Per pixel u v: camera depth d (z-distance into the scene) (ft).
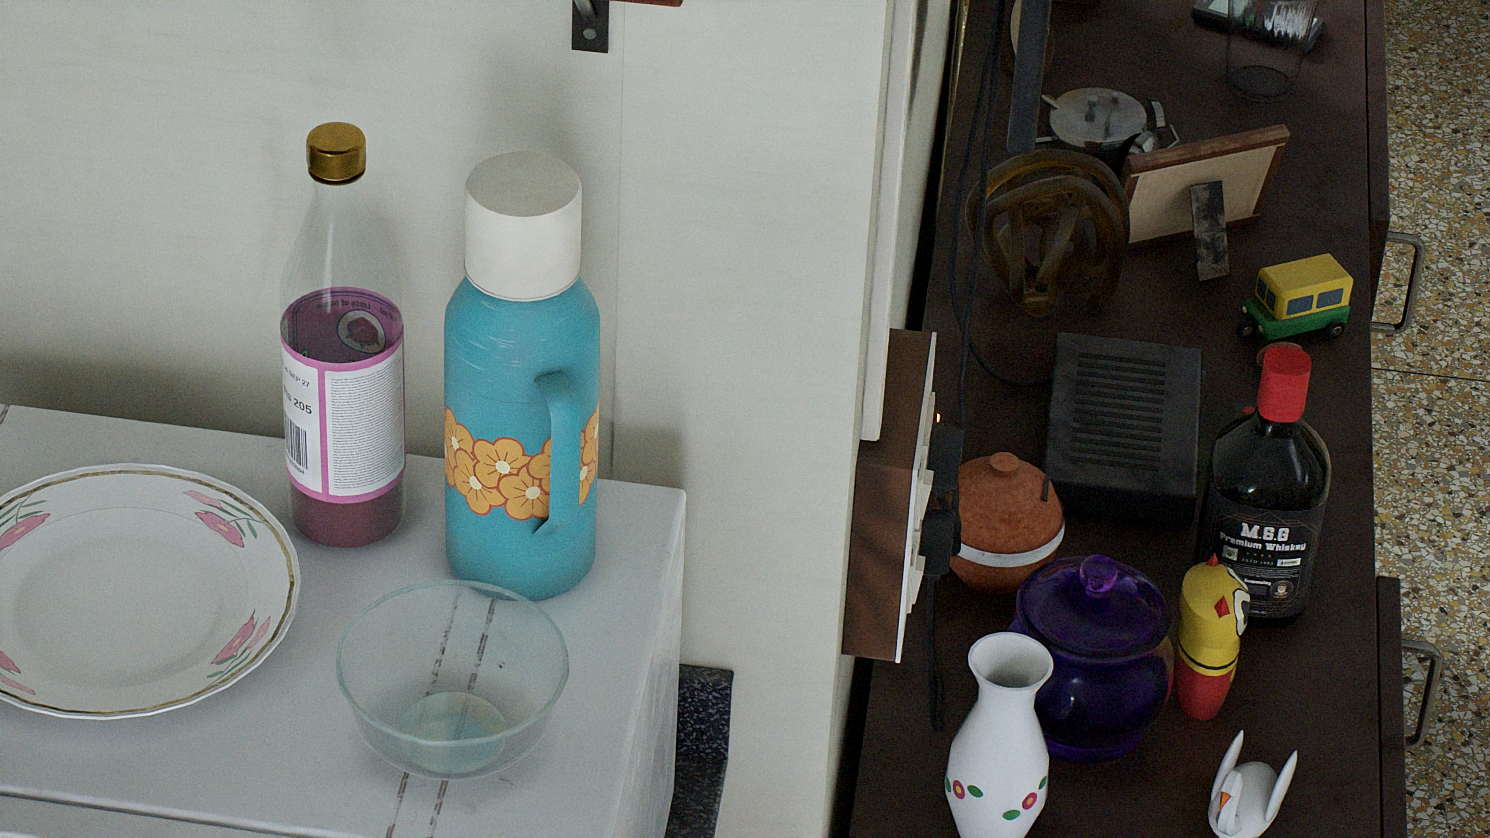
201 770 6.492
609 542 6.985
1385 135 10.467
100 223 7.280
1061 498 9.067
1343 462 9.263
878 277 7.302
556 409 6.452
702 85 6.783
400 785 6.457
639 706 6.629
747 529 7.407
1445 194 14.237
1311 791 8.311
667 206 6.965
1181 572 8.926
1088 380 9.357
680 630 7.324
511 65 6.848
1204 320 9.751
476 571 6.832
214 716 6.604
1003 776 7.982
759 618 7.544
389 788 6.451
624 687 6.656
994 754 7.970
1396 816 8.255
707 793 7.663
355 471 6.840
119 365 7.494
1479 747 11.739
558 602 6.847
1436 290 13.731
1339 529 9.051
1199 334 9.701
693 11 6.690
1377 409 13.154
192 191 7.183
